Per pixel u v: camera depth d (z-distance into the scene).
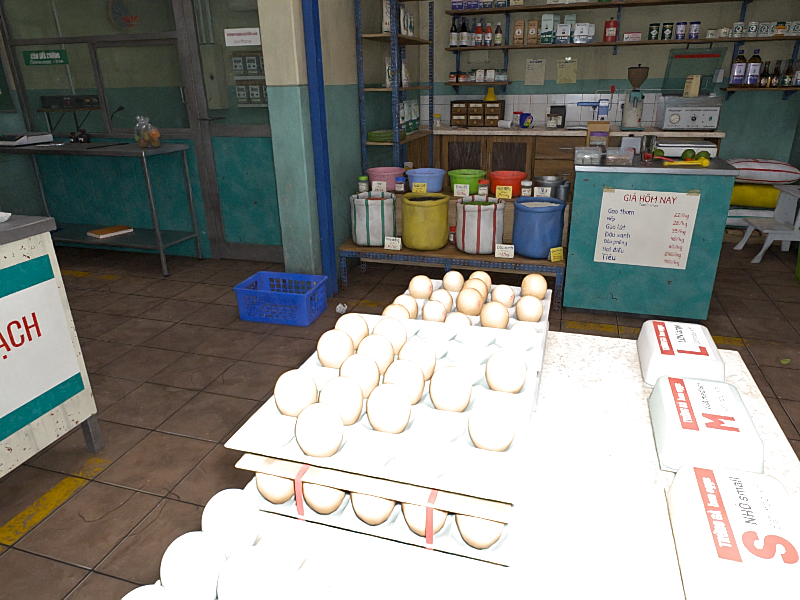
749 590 0.444
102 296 3.516
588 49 4.688
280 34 2.818
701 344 0.821
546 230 3.046
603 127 3.217
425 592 0.407
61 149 3.695
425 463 0.481
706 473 0.555
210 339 2.898
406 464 0.470
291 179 3.096
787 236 3.818
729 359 0.918
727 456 0.607
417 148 4.856
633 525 0.582
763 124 4.513
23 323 1.681
